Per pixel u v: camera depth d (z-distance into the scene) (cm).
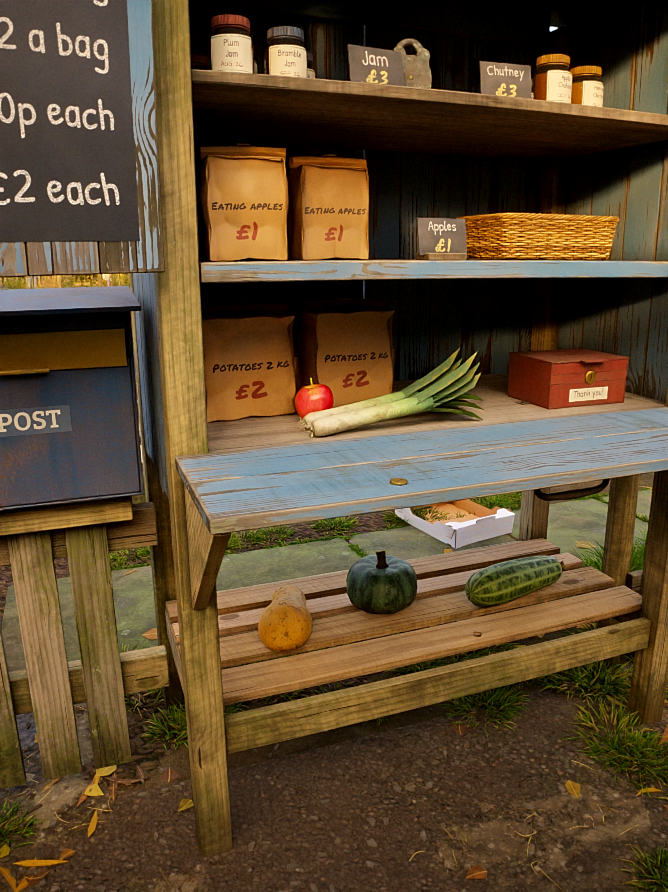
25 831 130.3
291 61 112.5
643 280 154.7
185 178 97.7
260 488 89.5
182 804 138.4
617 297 162.9
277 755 153.4
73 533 128.6
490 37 163.0
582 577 173.8
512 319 186.3
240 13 144.9
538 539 197.6
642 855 124.6
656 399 153.9
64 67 82.8
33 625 129.9
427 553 258.6
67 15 81.6
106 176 88.4
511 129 134.1
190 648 115.1
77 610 132.3
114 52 85.7
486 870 122.7
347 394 146.5
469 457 102.8
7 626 206.7
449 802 139.2
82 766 149.2
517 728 161.5
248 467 98.5
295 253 131.6
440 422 133.1
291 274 106.6
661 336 151.4
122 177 89.6
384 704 134.4
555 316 183.6
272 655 142.7
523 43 166.5
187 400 105.3
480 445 109.2
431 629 150.3
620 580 180.1
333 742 157.6
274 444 118.1
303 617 139.5
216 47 106.5
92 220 88.6
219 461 101.4
